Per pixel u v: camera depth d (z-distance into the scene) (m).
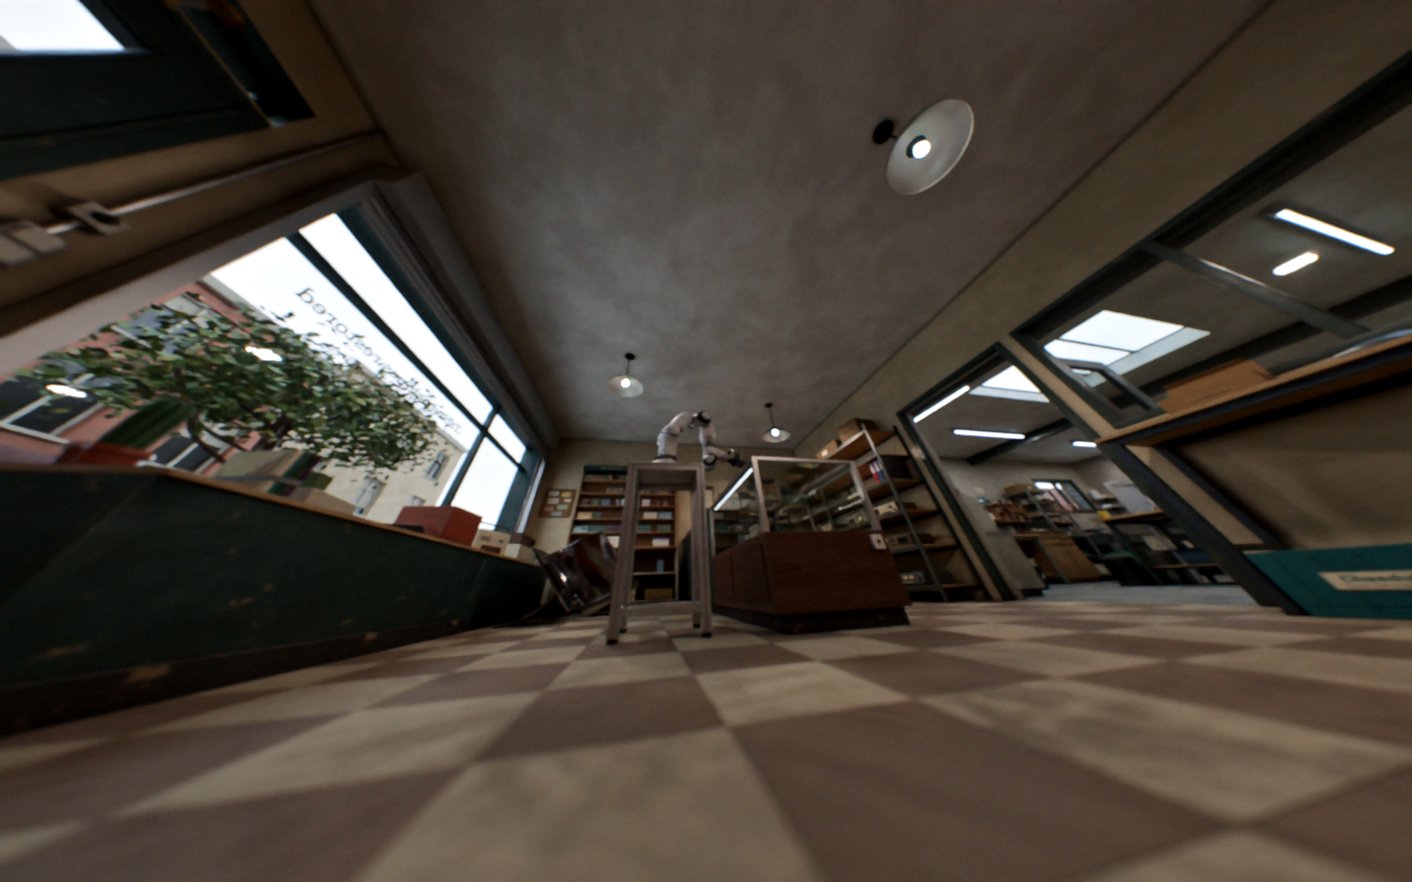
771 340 3.003
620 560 1.259
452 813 0.263
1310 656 0.573
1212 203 1.440
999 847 0.205
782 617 1.162
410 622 1.342
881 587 1.258
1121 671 0.541
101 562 0.565
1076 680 0.507
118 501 0.584
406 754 0.370
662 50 1.362
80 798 0.311
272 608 0.834
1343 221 2.191
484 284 2.335
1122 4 1.305
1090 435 1.749
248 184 1.084
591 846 0.221
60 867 0.226
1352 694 0.406
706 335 2.906
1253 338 3.295
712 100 1.508
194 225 0.968
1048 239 2.021
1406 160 1.869
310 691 0.669
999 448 5.701
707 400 3.911
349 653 1.059
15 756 0.417
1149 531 5.341
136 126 0.844
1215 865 0.185
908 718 0.400
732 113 1.553
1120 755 0.298
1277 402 1.159
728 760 0.323
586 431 4.511
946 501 2.563
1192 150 1.485
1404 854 0.186
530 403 3.222
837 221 2.040
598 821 0.245
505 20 1.273
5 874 0.222
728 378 3.519
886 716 0.409
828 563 1.275
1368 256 2.456
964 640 0.867
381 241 1.509
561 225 1.987
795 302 2.611
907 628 1.124
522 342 2.883
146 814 0.281
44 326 0.696
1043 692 0.464
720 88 1.473
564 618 2.448
